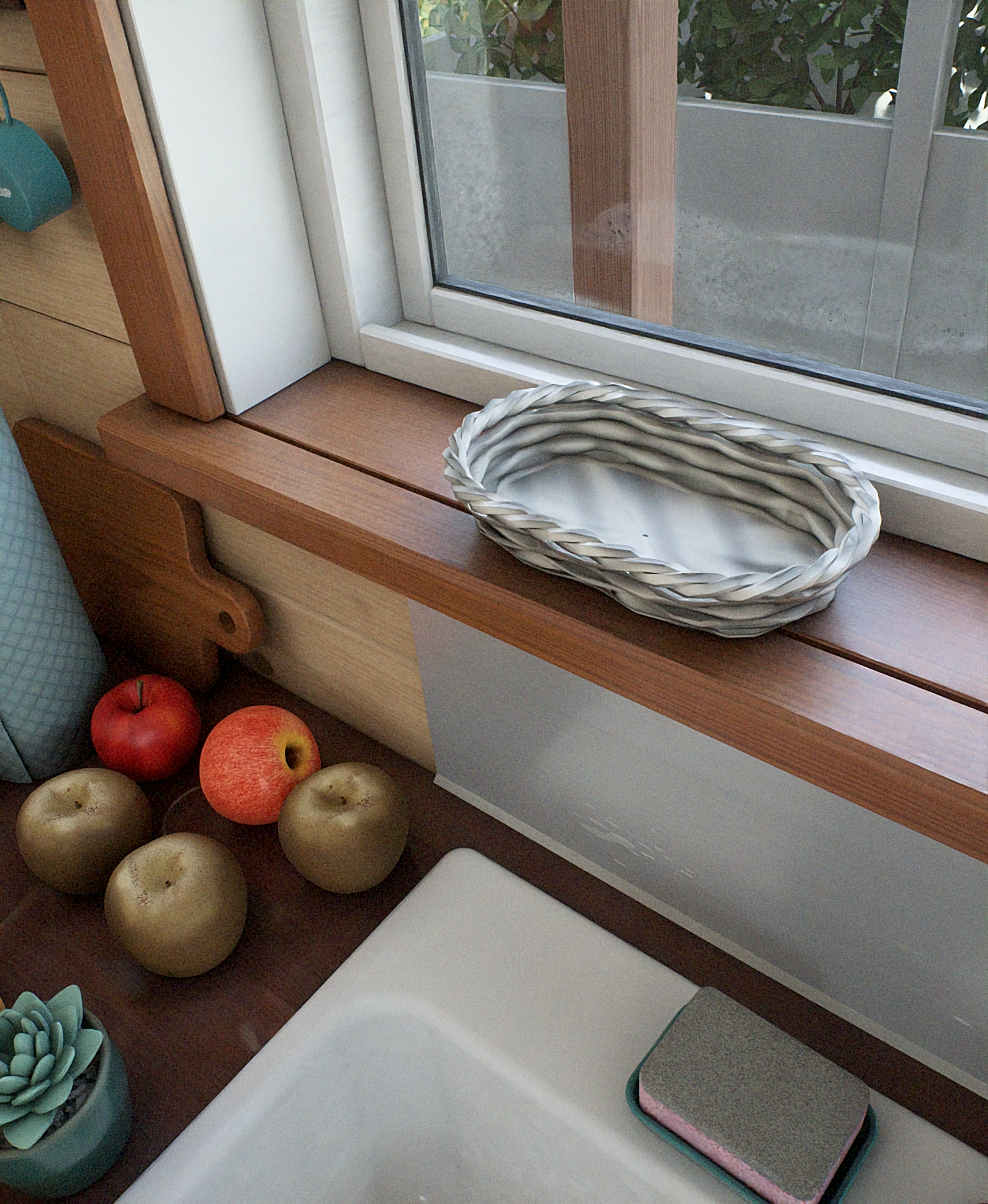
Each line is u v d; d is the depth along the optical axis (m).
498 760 0.672
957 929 0.489
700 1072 0.511
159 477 0.655
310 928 0.652
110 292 0.673
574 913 0.632
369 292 0.670
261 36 0.580
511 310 0.637
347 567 0.570
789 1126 0.486
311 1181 0.613
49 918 0.675
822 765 0.420
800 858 0.534
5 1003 0.629
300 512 0.573
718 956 0.612
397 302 0.693
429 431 0.621
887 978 0.541
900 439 0.519
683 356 0.574
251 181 0.607
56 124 0.610
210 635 0.774
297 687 0.812
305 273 0.661
